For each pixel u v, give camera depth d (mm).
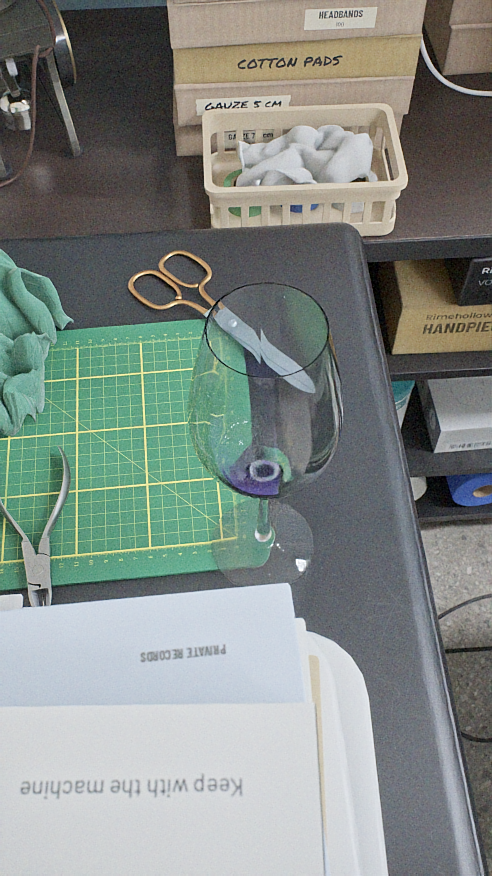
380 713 517
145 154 953
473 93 999
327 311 693
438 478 1525
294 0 801
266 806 232
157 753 239
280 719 244
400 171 827
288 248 732
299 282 710
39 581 553
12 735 242
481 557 1519
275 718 244
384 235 880
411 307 1056
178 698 277
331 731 283
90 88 1019
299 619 296
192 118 902
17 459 614
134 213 901
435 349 1130
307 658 289
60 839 227
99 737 242
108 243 737
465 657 1421
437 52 1037
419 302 1059
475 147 955
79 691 279
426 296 1064
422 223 889
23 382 608
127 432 626
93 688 279
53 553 573
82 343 672
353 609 553
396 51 854
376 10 816
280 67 862
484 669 1409
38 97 1010
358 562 571
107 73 1035
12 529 583
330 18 818
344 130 930
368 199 833
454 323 1087
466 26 979
